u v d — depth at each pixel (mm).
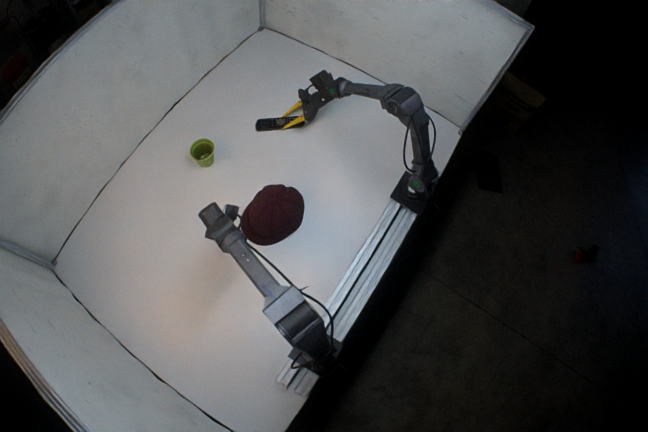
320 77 1141
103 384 656
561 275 2216
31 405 1338
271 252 1183
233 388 1018
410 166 1347
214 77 1412
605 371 1981
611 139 2797
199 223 1190
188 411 893
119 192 1195
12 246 800
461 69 1190
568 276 2219
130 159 1245
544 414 1856
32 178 809
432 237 2217
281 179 1276
